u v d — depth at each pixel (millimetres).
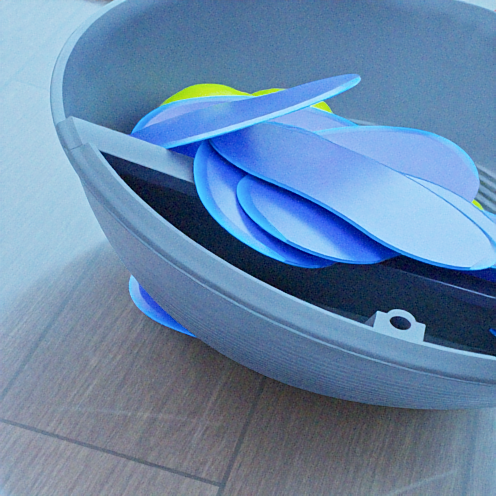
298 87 559
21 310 634
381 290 559
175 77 694
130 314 653
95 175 490
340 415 635
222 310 490
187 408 610
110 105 641
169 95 695
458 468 628
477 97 762
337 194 521
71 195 722
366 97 768
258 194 506
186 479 574
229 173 515
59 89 545
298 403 634
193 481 574
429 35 749
